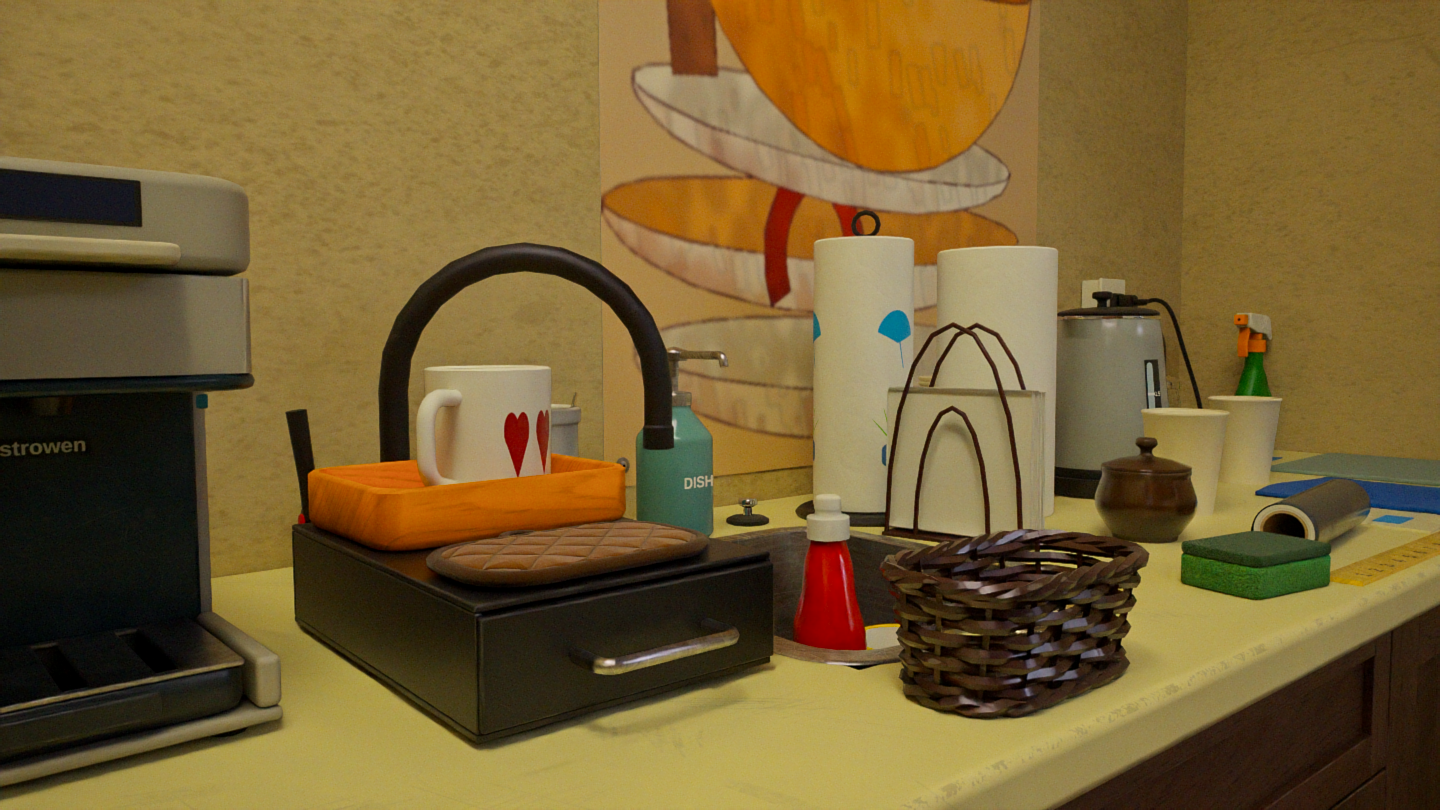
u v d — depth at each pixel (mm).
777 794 416
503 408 631
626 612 503
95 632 522
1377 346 1557
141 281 438
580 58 994
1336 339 1601
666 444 814
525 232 965
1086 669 531
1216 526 1001
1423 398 1514
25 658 478
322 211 844
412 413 902
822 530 704
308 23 830
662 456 929
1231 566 731
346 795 417
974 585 484
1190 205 1768
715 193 1107
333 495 610
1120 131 1635
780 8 1155
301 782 430
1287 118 1641
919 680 519
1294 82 1631
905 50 1293
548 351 987
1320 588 753
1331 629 682
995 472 903
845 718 499
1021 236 1473
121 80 748
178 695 457
